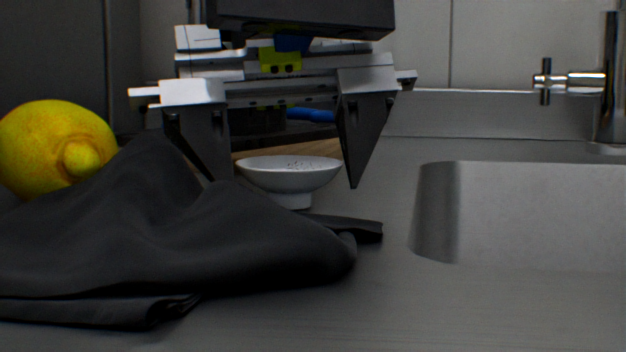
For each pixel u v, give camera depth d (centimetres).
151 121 105.0
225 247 40.6
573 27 101.6
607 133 90.2
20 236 45.1
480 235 84.5
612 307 38.4
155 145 52.7
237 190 46.7
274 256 39.1
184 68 58.8
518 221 84.1
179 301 36.9
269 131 81.7
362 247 48.3
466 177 83.8
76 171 53.9
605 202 83.3
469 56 102.8
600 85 90.0
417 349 32.6
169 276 37.2
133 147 52.0
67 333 34.1
